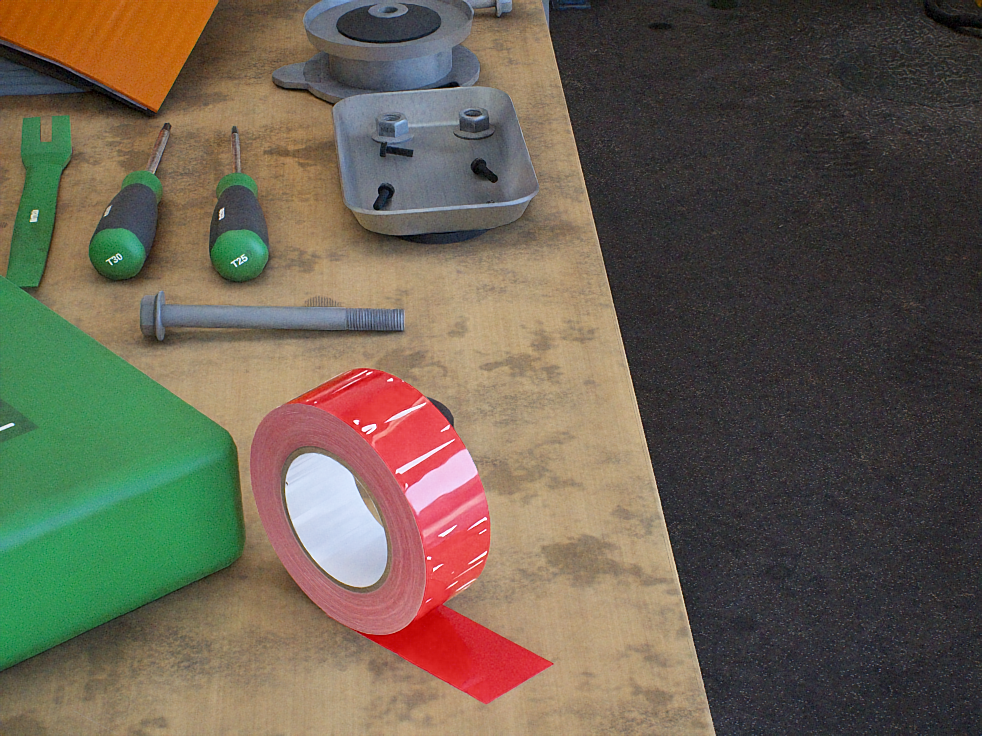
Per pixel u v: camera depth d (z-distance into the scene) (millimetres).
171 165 1348
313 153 1358
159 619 943
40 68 1416
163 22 1436
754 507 2543
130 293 1204
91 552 912
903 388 2766
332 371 1123
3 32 1405
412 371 1121
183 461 929
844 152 3385
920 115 3499
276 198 1303
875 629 2335
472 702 888
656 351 2865
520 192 1270
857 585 2405
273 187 1317
